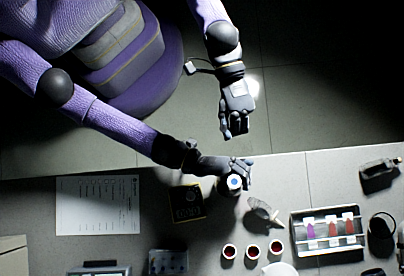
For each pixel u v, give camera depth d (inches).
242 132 37.67
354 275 44.74
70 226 45.32
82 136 80.39
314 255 44.96
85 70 63.12
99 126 41.39
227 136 36.73
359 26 82.07
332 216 44.15
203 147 80.06
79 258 45.06
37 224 45.42
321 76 81.20
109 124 41.30
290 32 82.04
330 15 82.31
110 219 45.36
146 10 63.92
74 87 40.97
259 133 80.24
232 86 37.24
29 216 45.50
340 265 44.84
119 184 45.70
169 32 74.86
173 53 74.73
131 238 45.23
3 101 81.09
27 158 80.06
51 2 39.04
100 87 65.74
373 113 80.49
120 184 45.70
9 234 45.34
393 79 81.08
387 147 45.97
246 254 45.01
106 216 45.40
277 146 80.00
